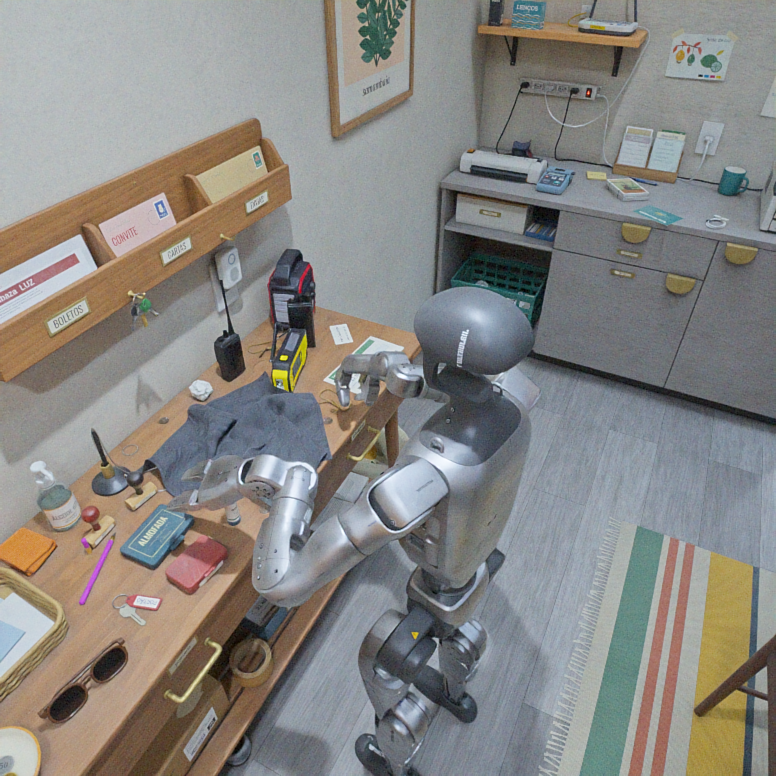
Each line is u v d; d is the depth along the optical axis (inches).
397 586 74.25
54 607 36.51
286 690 64.49
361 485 72.21
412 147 84.07
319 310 64.69
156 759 47.04
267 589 29.72
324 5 56.73
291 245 63.93
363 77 66.07
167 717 38.62
